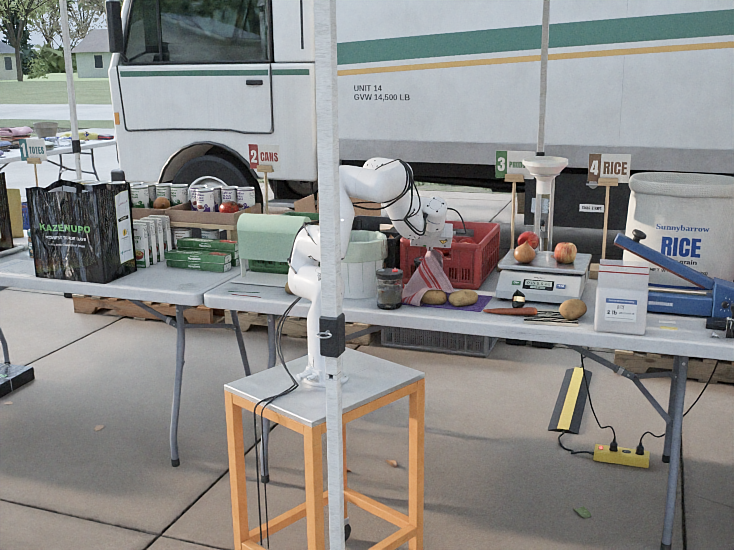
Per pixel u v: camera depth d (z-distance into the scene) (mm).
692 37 4977
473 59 5464
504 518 2818
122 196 3117
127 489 3034
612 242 6956
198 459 3261
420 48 5565
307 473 2048
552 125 5397
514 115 5465
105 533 2749
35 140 3807
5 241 3577
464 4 5393
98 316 5100
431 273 2764
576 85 5282
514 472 3131
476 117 5555
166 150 6678
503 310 2631
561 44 5249
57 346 4569
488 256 3062
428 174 6558
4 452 3327
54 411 3718
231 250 3275
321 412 2048
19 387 3996
